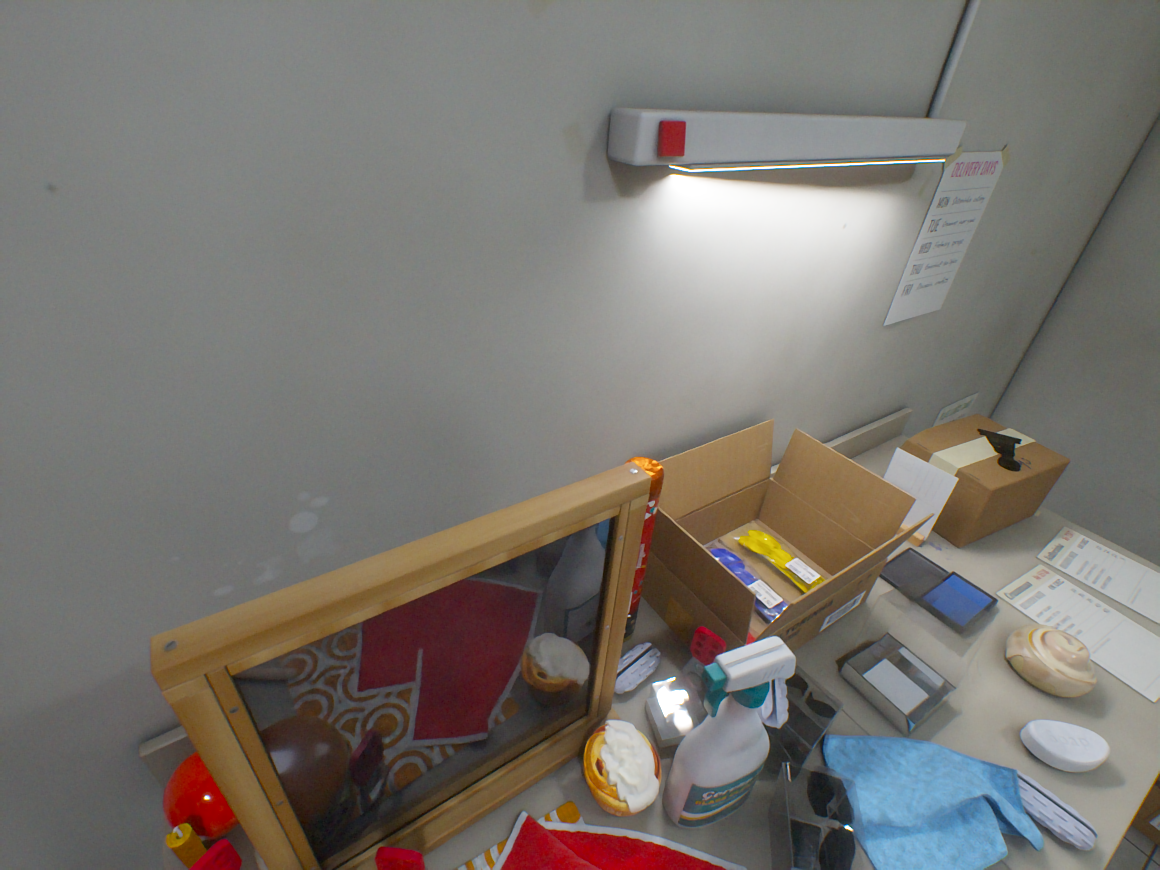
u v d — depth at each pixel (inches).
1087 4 34.85
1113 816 24.89
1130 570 38.10
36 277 14.19
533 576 19.68
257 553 21.59
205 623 13.25
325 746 17.98
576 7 18.18
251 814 16.25
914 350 46.10
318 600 13.99
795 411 39.94
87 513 17.55
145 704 22.14
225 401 18.19
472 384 23.26
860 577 31.19
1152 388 55.11
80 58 12.77
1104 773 26.48
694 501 34.57
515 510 17.26
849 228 32.60
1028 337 61.01
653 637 31.54
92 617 19.26
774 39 23.11
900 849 23.18
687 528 35.42
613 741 24.35
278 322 17.89
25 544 17.02
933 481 37.21
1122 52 40.54
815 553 36.77
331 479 21.78
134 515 18.37
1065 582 36.80
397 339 20.43
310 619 13.87
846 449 46.44
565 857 21.77
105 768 22.58
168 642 12.72
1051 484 40.53
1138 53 42.03
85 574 18.43
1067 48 36.10
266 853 17.55
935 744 27.03
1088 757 26.07
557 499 17.81
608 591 21.35
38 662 19.00
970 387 58.52
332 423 20.64
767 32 22.75
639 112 19.36
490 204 19.86
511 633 20.67
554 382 25.74
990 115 34.97
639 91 20.89
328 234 17.43
